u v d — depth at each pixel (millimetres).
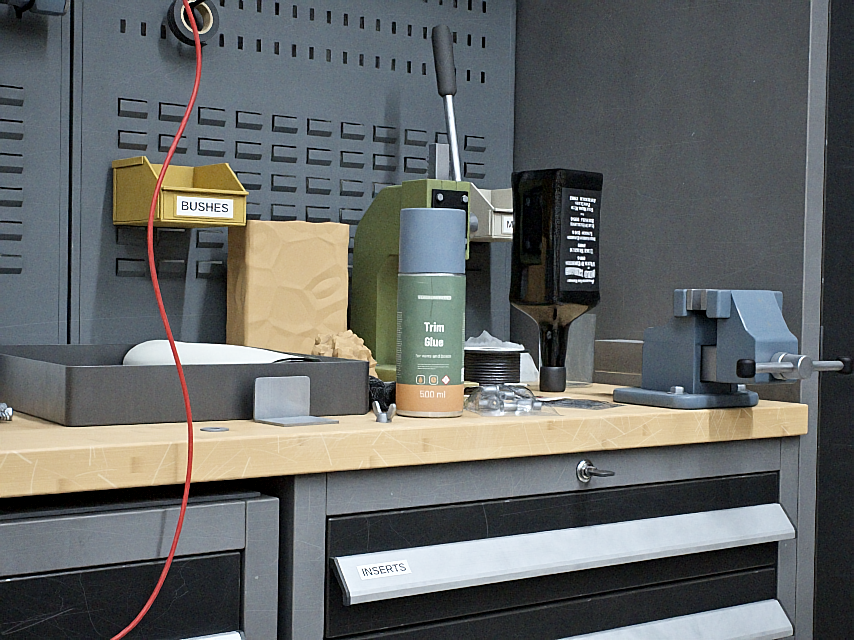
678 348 1426
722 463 1428
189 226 1554
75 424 1113
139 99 1571
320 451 1110
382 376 1589
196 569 1060
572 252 1566
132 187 1501
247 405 1199
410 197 1589
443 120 1839
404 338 1253
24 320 1497
